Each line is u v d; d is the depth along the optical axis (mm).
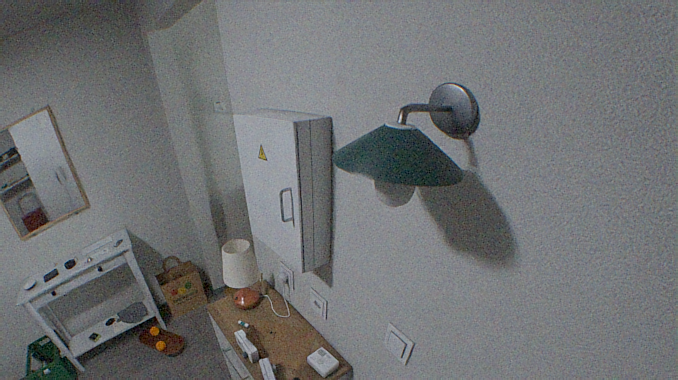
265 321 1185
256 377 1020
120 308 2416
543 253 313
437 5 220
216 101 1706
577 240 257
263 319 1196
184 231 2296
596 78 128
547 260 312
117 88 1349
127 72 1308
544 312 347
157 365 2215
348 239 717
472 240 417
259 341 1101
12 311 1850
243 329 1172
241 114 667
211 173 2086
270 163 663
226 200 2306
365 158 305
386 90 393
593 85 136
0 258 1579
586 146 188
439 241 480
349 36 371
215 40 1400
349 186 614
